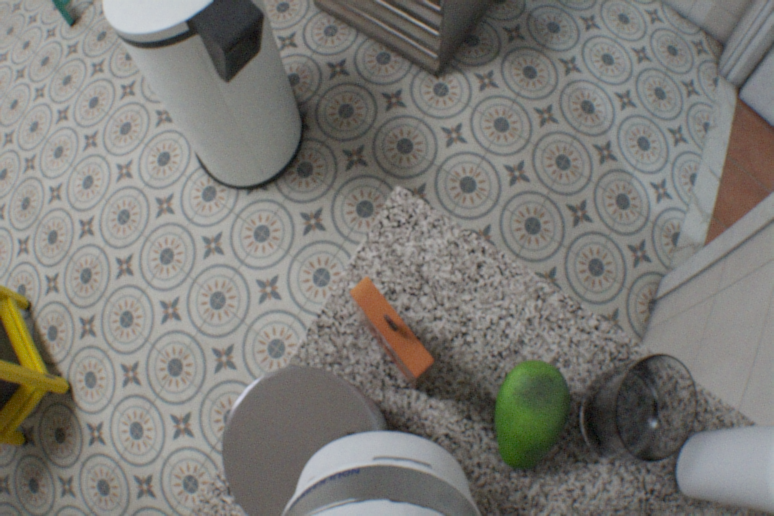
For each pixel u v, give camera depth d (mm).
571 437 415
